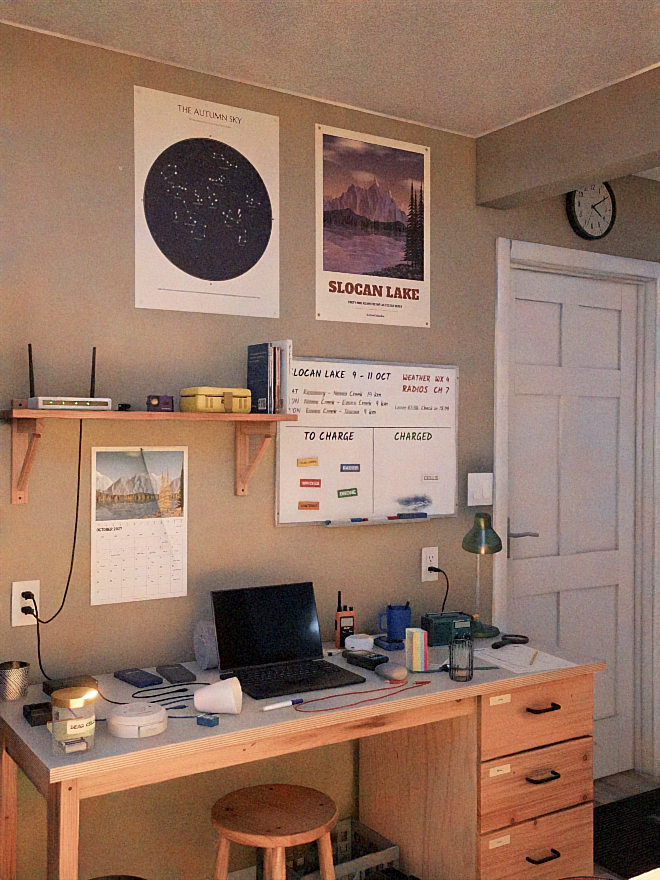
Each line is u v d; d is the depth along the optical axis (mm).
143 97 2564
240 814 2271
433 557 3142
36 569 2417
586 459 3699
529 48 2498
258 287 2767
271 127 2786
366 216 2981
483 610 3280
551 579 3577
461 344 3211
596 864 3018
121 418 2311
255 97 2757
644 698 3818
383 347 3026
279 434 2795
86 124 2478
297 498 2838
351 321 2954
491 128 3150
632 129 2674
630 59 2572
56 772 1802
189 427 2650
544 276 3539
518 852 2522
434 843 2603
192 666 2562
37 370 2413
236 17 2322
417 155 3094
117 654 2540
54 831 1867
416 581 3113
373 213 2996
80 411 2253
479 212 3249
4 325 2367
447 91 2811
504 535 3317
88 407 2288
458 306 3201
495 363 3293
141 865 2587
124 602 2549
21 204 2387
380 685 2385
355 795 2984
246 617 2512
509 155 3094
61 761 1836
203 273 2667
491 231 3282
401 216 3059
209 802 2699
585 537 3700
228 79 2707
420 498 3102
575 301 3634
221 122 2694
